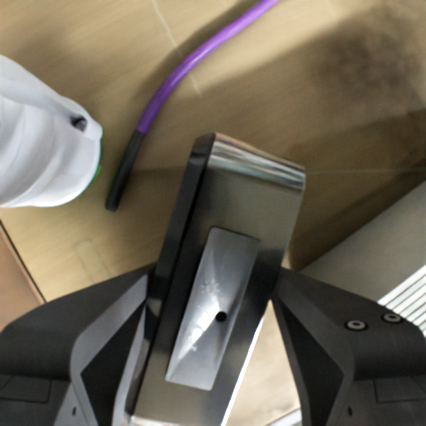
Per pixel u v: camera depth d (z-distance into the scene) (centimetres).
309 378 9.8
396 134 20.0
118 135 18.9
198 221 11.8
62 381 6.6
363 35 19.5
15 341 6.7
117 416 9.4
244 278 11.9
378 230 18.0
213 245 11.7
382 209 20.1
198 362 12.0
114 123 18.8
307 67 19.4
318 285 10.6
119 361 10.3
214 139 12.2
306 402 9.4
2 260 18.8
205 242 11.9
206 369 12.0
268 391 20.3
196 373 12.0
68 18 18.3
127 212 19.1
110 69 18.6
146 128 18.1
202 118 19.1
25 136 9.1
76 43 18.4
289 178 12.1
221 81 19.1
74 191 15.6
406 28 19.6
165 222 19.3
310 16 19.2
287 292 11.3
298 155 19.6
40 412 5.8
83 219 19.0
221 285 11.8
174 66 18.9
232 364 12.3
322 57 19.4
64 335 6.9
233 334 12.2
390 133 19.9
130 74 18.7
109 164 18.9
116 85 18.7
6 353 6.6
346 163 19.8
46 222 18.9
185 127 19.1
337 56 19.4
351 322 7.5
